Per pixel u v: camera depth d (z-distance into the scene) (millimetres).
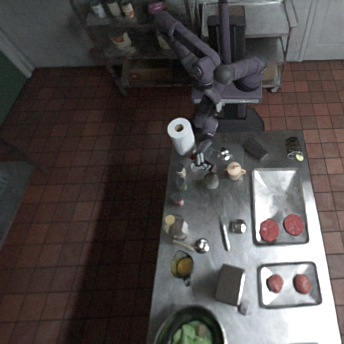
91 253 2079
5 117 2777
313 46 3094
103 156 2539
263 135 1679
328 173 2462
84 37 2844
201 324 1130
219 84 1346
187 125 1460
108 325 1836
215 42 1757
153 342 1119
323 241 2143
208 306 1189
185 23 2215
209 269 1269
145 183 2395
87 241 2126
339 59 3294
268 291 1220
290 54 3168
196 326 1124
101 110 2835
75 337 1798
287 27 2347
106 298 1920
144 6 2340
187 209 1423
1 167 2263
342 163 2522
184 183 1405
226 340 1041
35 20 2651
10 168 2259
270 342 1122
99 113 2814
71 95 2945
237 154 1604
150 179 2416
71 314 1867
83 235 2151
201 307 1097
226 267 1113
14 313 1867
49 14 2603
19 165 2275
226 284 1080
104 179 2412
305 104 2902
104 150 2576
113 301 1910
